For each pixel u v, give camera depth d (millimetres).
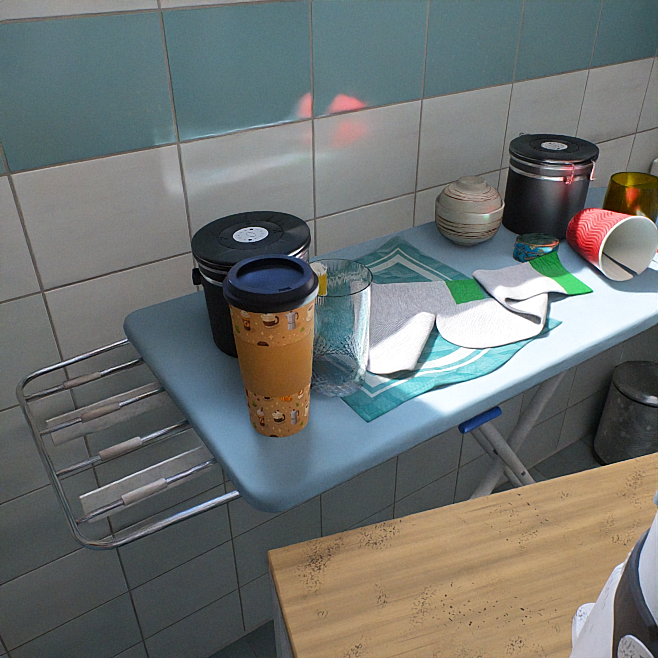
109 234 806
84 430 702
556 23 1072
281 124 872
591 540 507
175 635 1247
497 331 752
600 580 477
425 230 1004
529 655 429
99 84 720
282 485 555
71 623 1077
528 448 1732
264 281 544
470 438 1535
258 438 605
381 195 1029
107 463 967
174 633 1243
